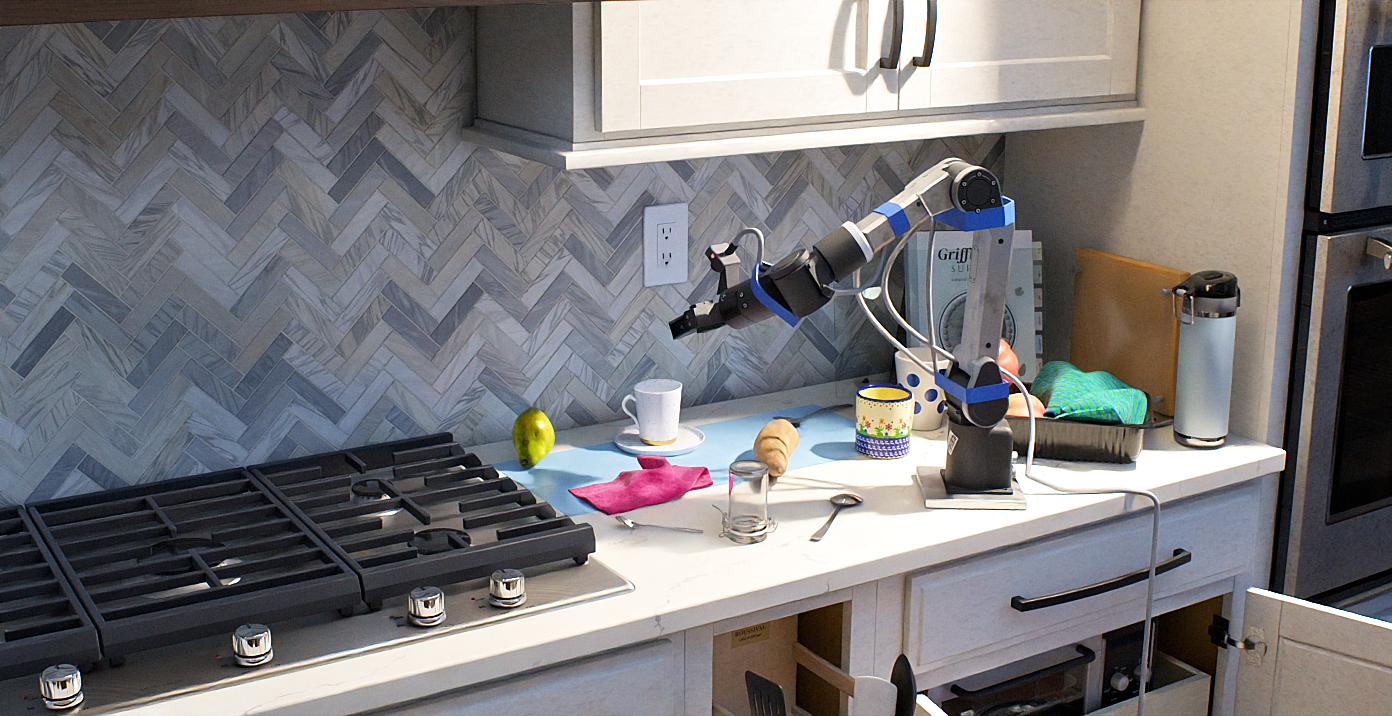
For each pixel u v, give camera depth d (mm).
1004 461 2199
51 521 2005
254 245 2197
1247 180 2418
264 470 2181
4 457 2078
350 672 1708
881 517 2149
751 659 2133
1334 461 2478
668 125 2124
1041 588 2214
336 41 2202
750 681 1929
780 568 1983
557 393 2488
